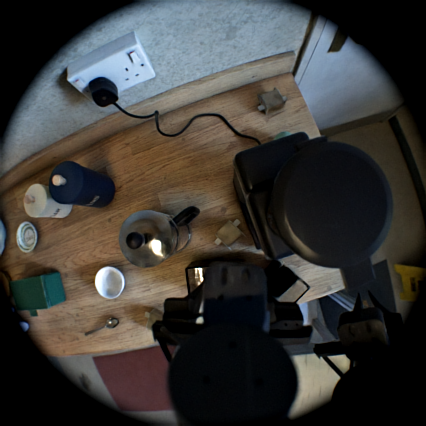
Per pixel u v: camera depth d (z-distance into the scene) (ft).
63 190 1.319
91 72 1.009
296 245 0.567
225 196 1.649
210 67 1.459
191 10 0.952
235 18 1.080
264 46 1.380
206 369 0.278
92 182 1.432
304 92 2.228
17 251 1.831
